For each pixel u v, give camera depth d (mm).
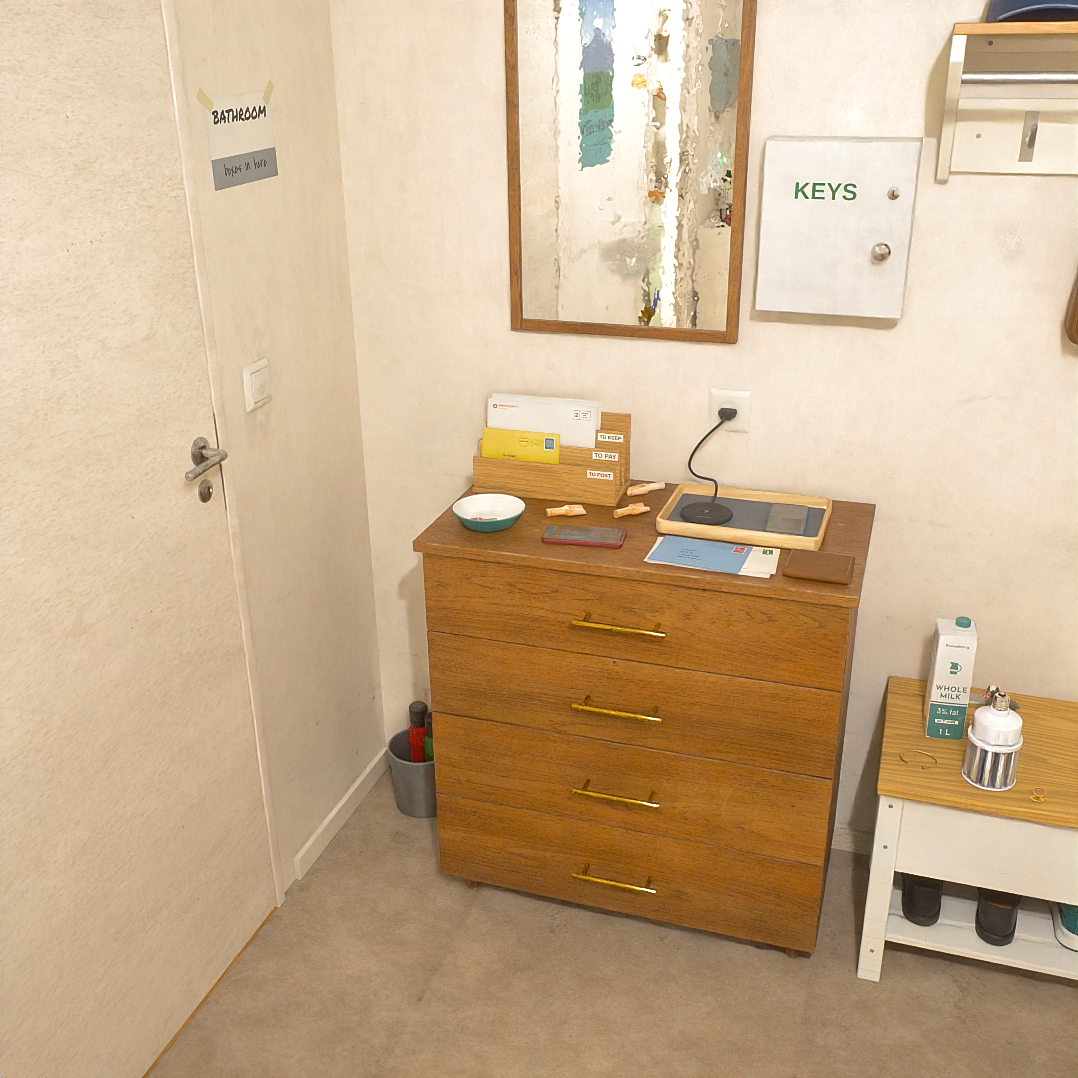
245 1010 2203
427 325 2453
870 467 2271
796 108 2065
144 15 1735
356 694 2735
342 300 2447
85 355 1698
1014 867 2067
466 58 2213
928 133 2014
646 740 2156
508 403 2356
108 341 1742
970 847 2079
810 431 2281
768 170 2033
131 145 1741
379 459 2616
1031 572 2251
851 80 2020
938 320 2127
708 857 2214
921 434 2216
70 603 1728
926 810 2078
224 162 1986
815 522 2174
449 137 2283
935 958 2306
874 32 1981
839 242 2042
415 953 2335
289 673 2413
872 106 2025
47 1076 1803
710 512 2196
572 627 2113
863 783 2545
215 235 1988
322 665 2552
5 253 1528
